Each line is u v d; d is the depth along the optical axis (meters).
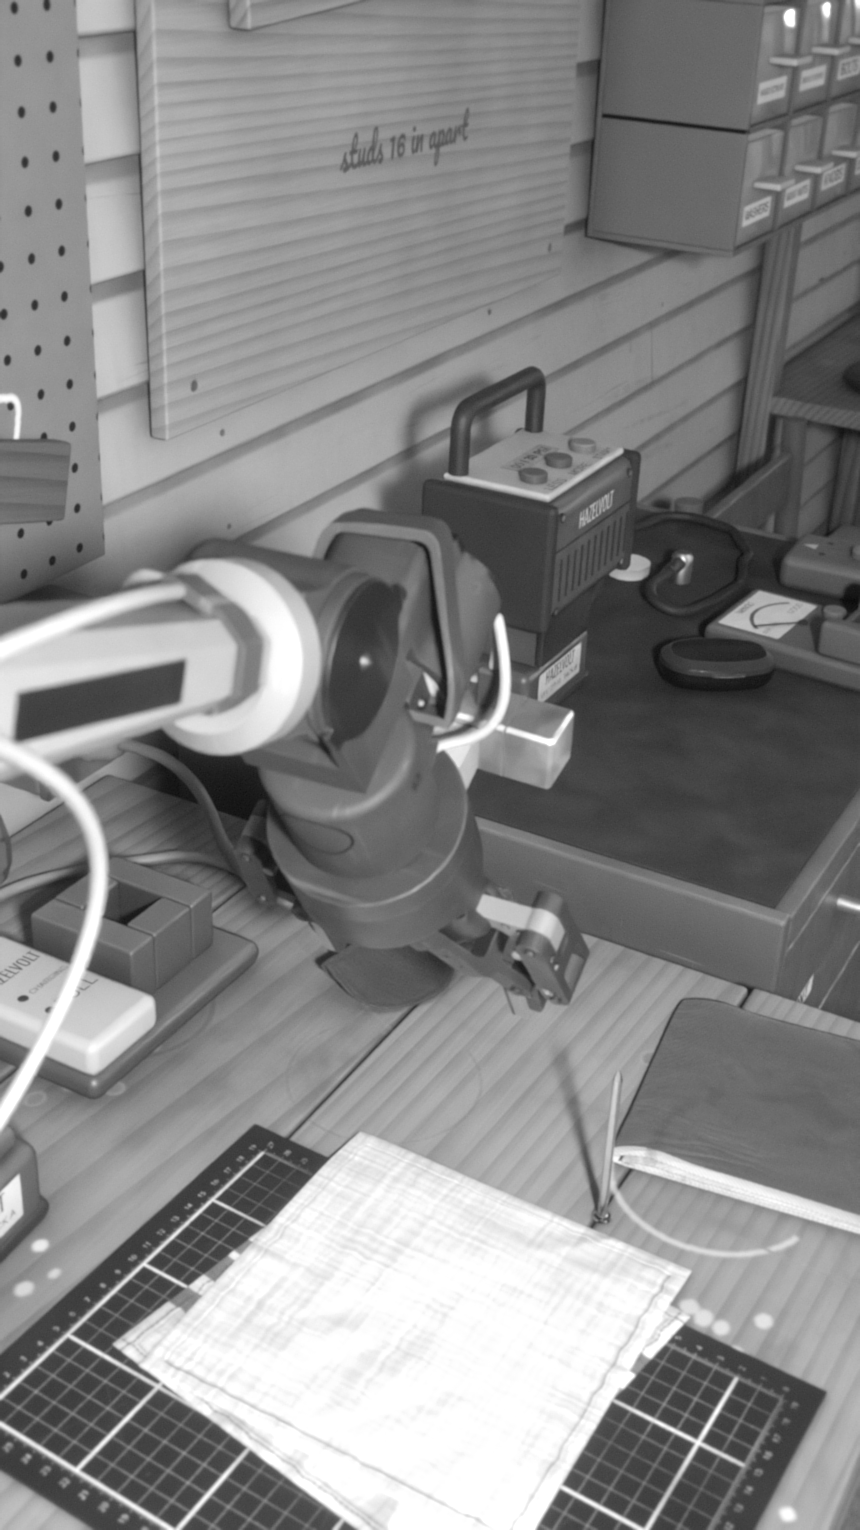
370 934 0.639
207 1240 0.791
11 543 0.994
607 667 1.311
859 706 1.269
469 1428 0.701
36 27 0.903
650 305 1.850
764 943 1.022
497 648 0.665
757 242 1.632
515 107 1.418
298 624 0.483
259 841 0.698
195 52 1.038
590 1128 0.874
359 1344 0.737
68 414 1.008
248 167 1.116
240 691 0.461
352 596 0.508
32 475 0.910
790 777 1.168
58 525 1.027
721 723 1.235
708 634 1.336
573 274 1.654
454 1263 0.781
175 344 1.098
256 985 0.970
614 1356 0.737
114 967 0.909
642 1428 0.707
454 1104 0.886
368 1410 0.707
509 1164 0.848
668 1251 0.800
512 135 1.427
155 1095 0.884
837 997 1.242
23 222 0.933
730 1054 0.921
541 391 1.224
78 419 1.017
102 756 1.046
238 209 1.119
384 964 0.980
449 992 0.971
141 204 1.066
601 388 1.794
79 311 0.993
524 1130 0.870
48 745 0.386
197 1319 0.746
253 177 1.124
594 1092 0.899
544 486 1.137
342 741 0.523
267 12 1.061
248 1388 0.714
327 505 1.368
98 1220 0.804
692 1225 0.816
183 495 1.189
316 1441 0.692
